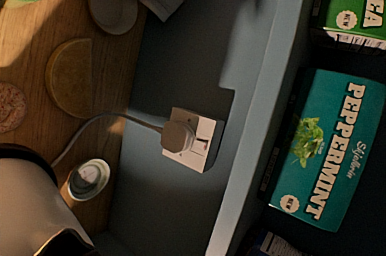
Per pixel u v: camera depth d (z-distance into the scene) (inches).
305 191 6.96
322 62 10.18
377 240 8.72
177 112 13.32
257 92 5.97
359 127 6.19
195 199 14.57
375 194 8.92
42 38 11.09
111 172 18.84
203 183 14.19
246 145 6.18
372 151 9.03
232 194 6.45
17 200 7.93
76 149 15.22
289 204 7.22
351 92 6.36
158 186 16.45
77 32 12.71
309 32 7.52
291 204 7.18
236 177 6.37
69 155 14.86
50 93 11.82
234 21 12.73
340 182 6.40
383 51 6.56
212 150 12.67
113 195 19.68
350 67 9.47
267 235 8.82
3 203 7.58
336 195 6.44
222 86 13.28
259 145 5.97
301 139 7.13
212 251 6.87
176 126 12.27
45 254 10.80
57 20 11.44
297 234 10.94
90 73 13.25
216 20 13.40
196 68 14.31
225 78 13.16
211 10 13.58
